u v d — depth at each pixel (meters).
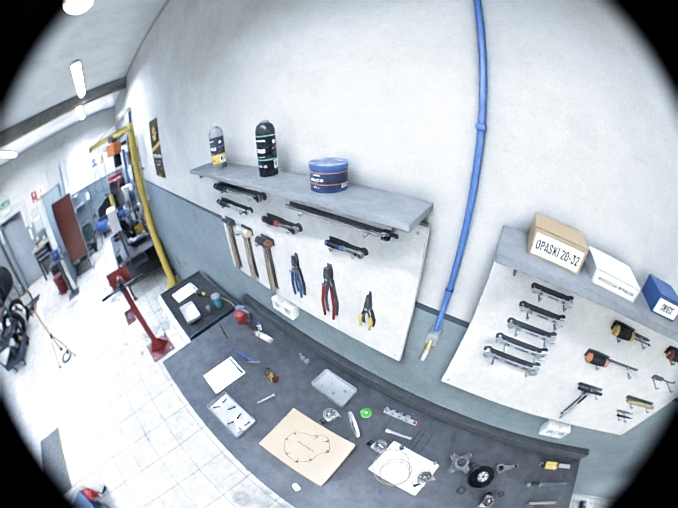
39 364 1.191
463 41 0.370
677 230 0.150
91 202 4.169
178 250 2.589
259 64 0.727
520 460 0.637
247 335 1.432
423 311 0.797
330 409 1.027
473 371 0.722
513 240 0.447
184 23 0.852
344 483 0.720
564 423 0.537
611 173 0.280
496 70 0.366
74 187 3.521
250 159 0.993
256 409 1.026
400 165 0.629
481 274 0.617
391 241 0.681
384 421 0.986
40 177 2.345
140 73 1.631
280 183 0.739
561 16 0.170
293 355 1.326
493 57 0.352
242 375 1.190
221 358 1.271
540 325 0.512
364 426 0.970
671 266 0.178
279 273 1.170
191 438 1.427
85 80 1.316
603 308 0.361
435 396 0.956
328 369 1.252
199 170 1.010
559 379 0.504
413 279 0.722
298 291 1.136
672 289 0.160
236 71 0.808
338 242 0.841
